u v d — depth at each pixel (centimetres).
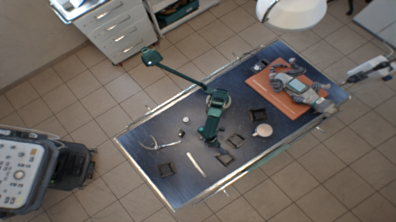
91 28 163.5
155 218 194.6
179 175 130.1
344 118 204.4
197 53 233.7
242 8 244.1
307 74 140.2
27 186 134.5
